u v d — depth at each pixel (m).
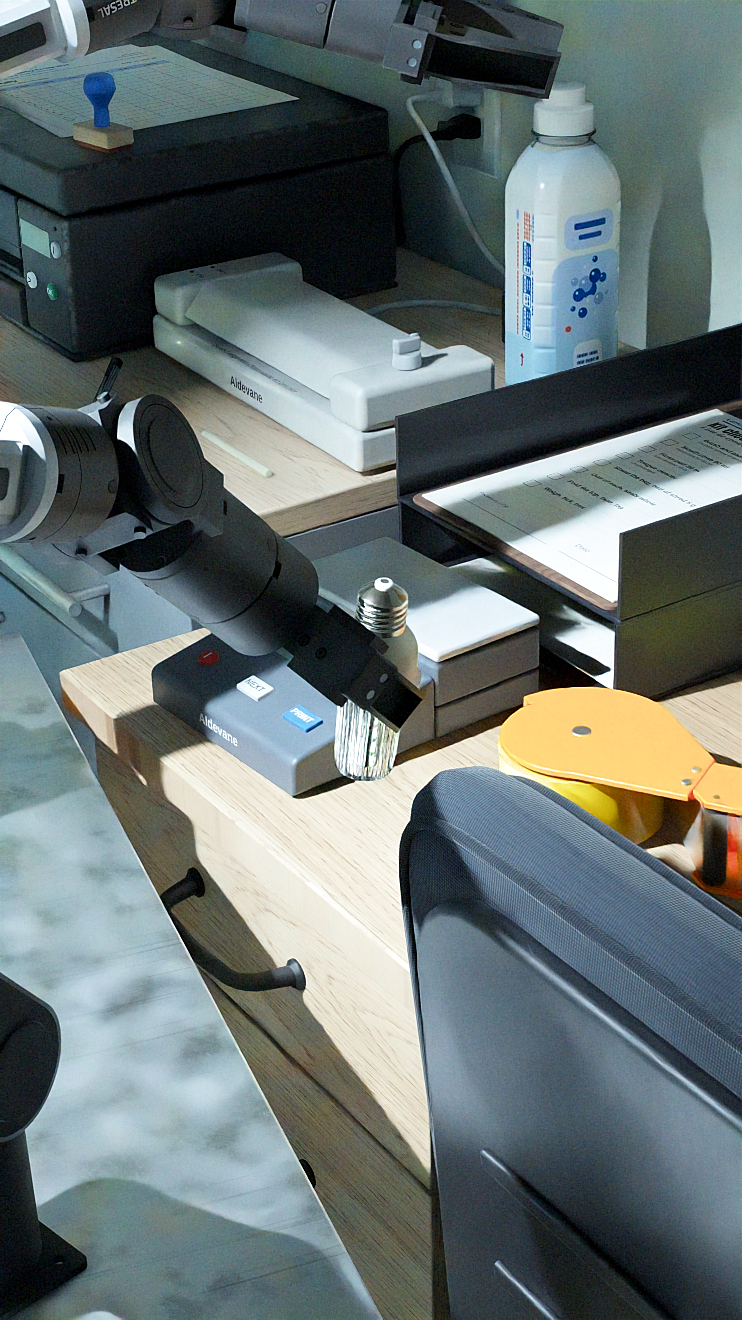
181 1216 1.058
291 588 1.078
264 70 2.147
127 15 1.268
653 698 1.507
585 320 1.785
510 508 1.613
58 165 1.867
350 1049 1.386
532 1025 0.919
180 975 1.229
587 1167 0.925
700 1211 0.855
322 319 1.816
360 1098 1.394
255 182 1.961
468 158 2.100
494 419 1.670
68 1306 1.007
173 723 1.499
